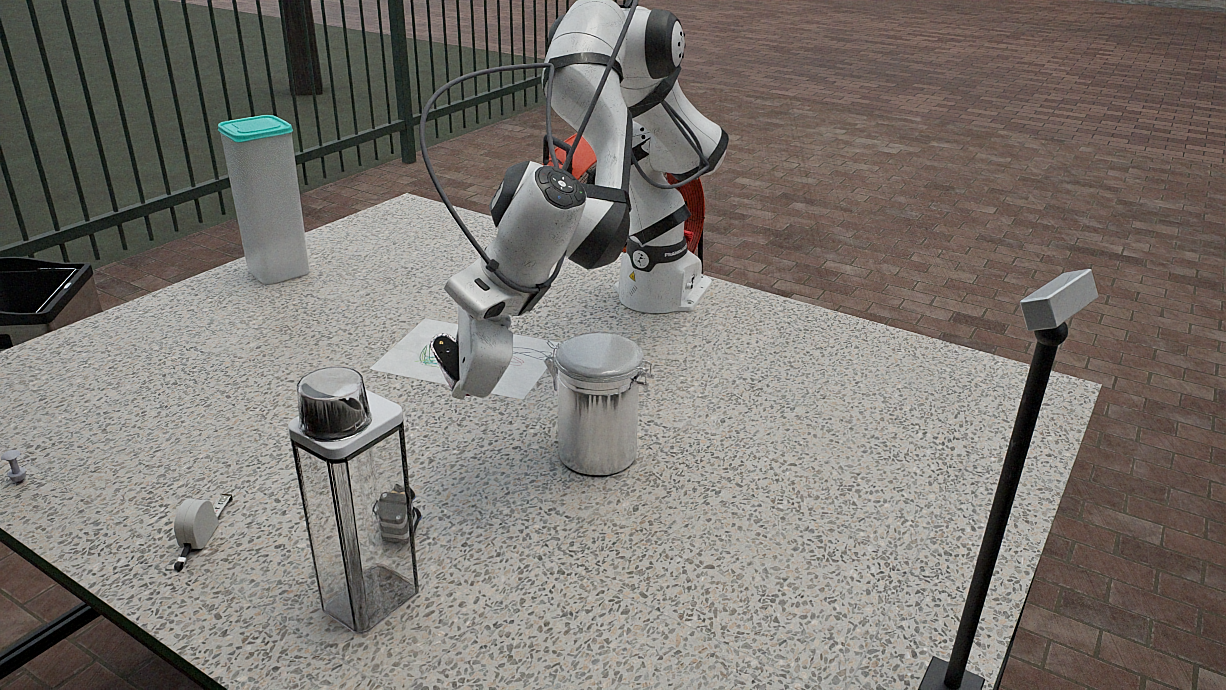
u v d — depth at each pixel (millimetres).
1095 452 2892
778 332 1811
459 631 1121
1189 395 3205
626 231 1224
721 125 6075
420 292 1939
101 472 1383
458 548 1251
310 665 1072
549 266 1150
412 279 1994
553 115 6212
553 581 1199
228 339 1747
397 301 1900
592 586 1192
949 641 1121
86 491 1343
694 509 1332
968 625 997
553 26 1456
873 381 1654
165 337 1750
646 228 1805
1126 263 4202
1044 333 825
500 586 1189
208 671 1062
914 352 1751
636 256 1839
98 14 3573
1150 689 2087
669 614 1152
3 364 1652
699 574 1215
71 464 1399
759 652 1101
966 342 3511
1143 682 2105
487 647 1100
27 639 1874
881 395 1613
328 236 2195
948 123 6212
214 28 4009
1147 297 3890
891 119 6278
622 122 1294
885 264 4138
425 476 1388
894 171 5297
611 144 1283
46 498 1327
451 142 5634
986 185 5113
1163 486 2745
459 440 1472
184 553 1216
